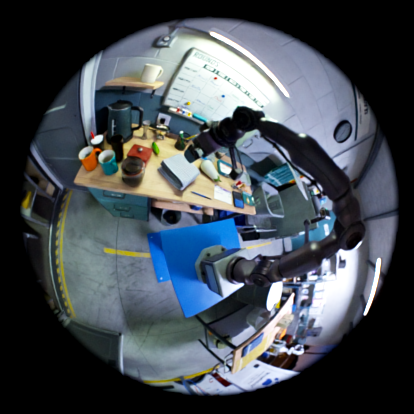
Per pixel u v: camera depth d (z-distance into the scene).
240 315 1.000
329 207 1.711
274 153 0.818
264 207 0.920
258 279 0.265
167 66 0.178
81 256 0.504
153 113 0.448
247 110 0.114
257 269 0.291
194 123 0.575
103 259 0.684
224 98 0.399
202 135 0.189
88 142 0.277
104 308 0.406
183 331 0.762
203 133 0.185
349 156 0.463
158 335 0.573
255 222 1.089
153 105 0.394
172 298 0.947
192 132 0.646
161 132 0.480
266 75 0.215
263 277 0.257
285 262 0.210
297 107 0.343
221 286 0.343
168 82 0.277
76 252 0.470
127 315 0.539
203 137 0.191
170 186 0.504
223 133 0.176
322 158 0.083
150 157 0.469
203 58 0.159
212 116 0.520
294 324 1.040
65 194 0.487
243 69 0.213
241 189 0.807
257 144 0.665
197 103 0.428
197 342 0.724
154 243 1.090
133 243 0.961
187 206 1.191
